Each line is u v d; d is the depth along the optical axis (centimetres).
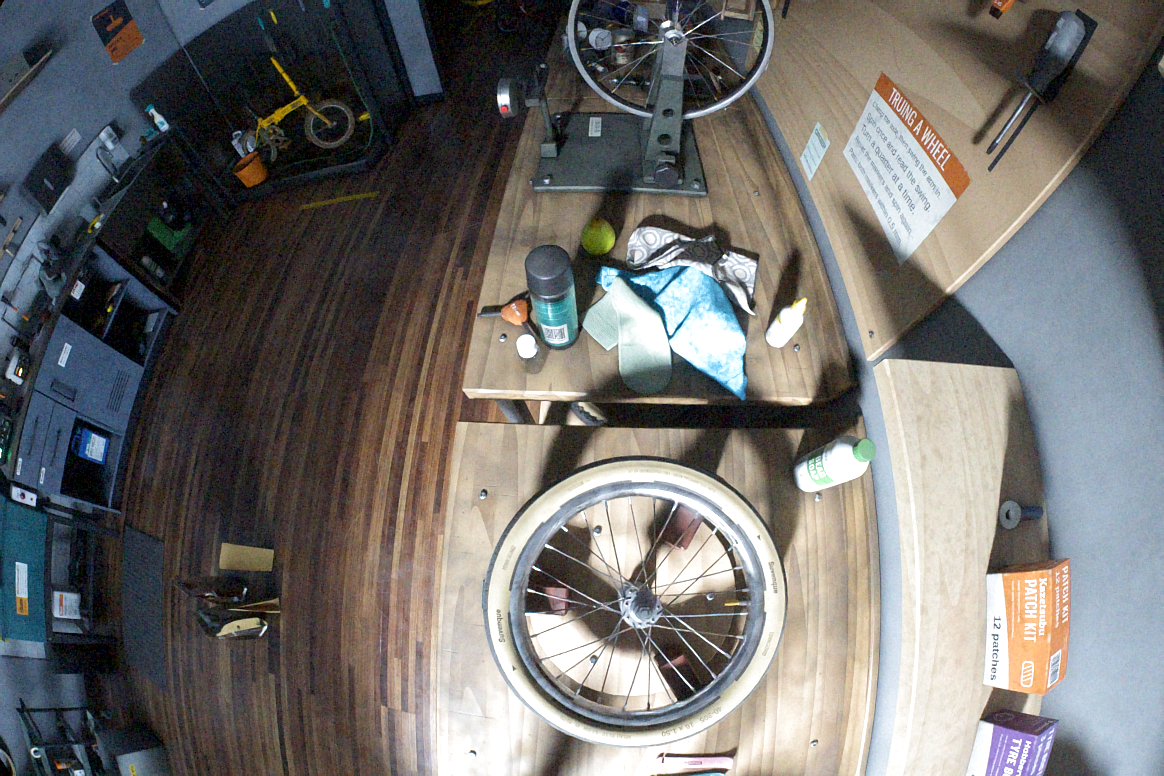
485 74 270.4
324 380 159.4
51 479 74.5
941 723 14.9
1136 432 11.4
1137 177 8.2
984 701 14.8
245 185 226.2
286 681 105.6
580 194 82.4
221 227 212.2
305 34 172.6
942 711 15.3
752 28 83.2
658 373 64.7
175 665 96.7
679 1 374.4
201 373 162.1
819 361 66.1
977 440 23.4
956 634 17.7
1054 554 18.3
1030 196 20.5
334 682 108.4
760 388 64.1
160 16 93.6
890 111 38.9
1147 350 10.4
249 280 186.9
